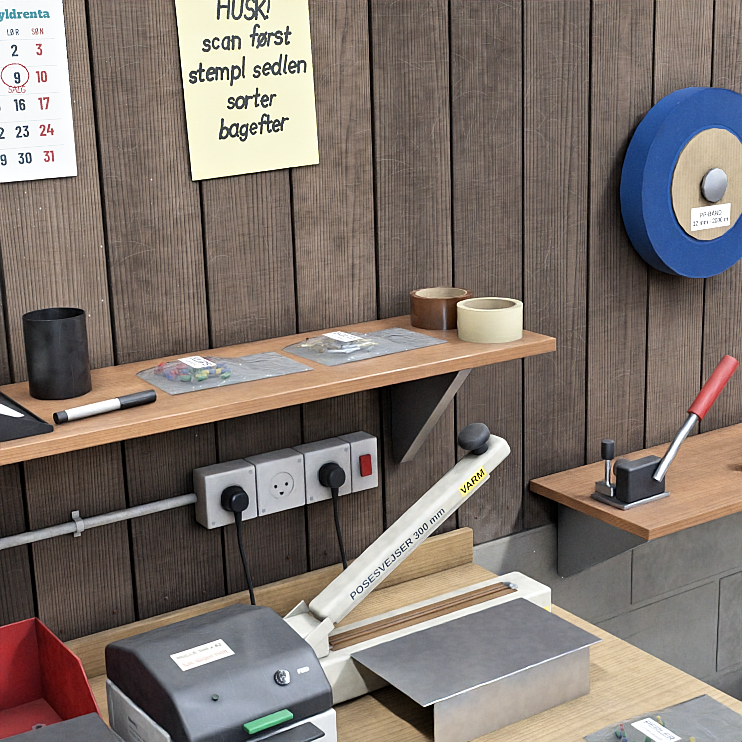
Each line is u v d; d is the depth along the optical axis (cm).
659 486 221.1
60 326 165.5
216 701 152.9
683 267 233.8
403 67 201.8
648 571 255.9
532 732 169.4
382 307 208.4
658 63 231.3
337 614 176.0
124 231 181.7
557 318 229.9
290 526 206.9
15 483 180.1
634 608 256.2
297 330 201.2
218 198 188.8
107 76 176.0
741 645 276.9
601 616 251.4
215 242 189.9
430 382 202.0
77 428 155.5
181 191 185.3
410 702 177.8
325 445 203.5
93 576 189.4
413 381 205.9
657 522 211.7
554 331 230.1
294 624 175.4
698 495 223.0
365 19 196.6
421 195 208.4
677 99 227.0
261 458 198.3
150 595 195.2
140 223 182.8
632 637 257.2
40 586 185.1
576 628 181.0
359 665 177.1
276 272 196.5
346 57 196.1
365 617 203.7
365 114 199.9
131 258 183.1
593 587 248.3
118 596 192.3
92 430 154.5
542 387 231.1
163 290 186.7
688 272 234.8
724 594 270.4
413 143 205.6
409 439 209.6
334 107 196.6
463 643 177.6
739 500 220.2
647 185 225.0
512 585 195.2
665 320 245.0
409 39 201.4
